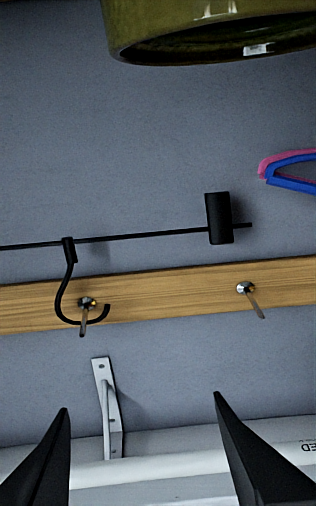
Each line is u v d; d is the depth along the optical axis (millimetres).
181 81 477
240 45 249
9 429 605
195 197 517
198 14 159
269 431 591
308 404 615
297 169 512
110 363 582
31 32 457
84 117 484
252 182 515
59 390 590
